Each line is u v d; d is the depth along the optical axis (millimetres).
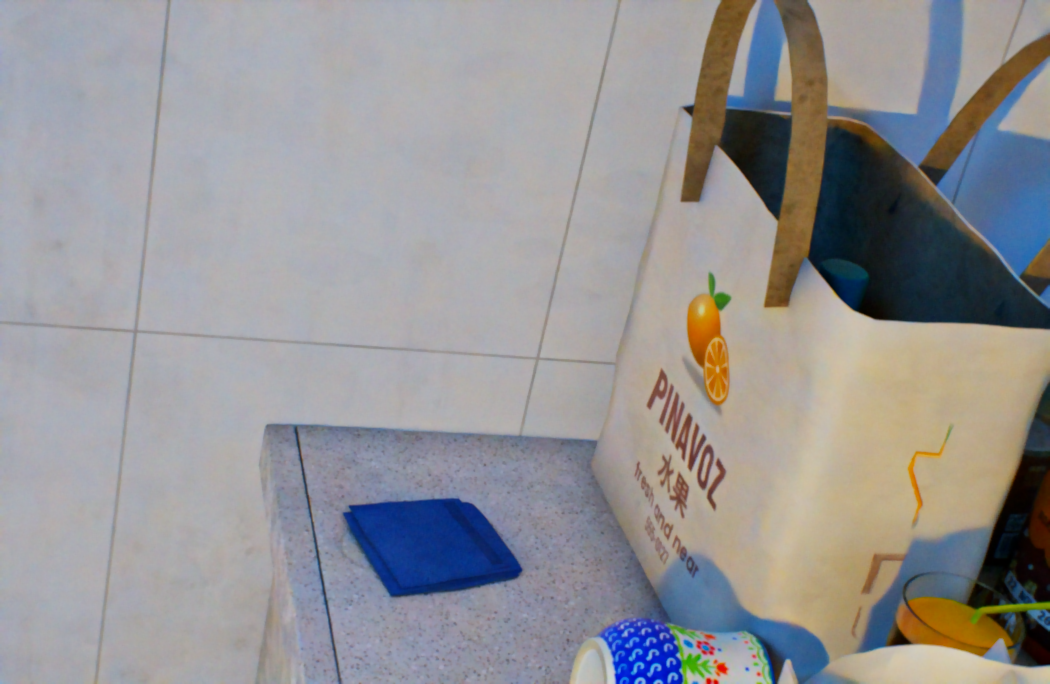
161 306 1230
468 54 1184
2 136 1145
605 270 1293
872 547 1038
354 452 1280
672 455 1177
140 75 1143
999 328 980
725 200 1122
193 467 1302
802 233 1010
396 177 1219
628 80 1220
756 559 1050
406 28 1166
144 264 1211
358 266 1247
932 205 1153
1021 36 1270
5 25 1109
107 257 1202
